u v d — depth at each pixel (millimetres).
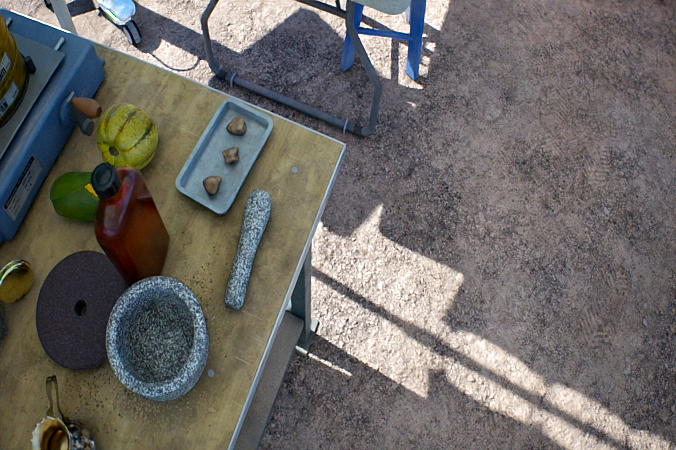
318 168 819
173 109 848
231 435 657
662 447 1429
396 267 1629
